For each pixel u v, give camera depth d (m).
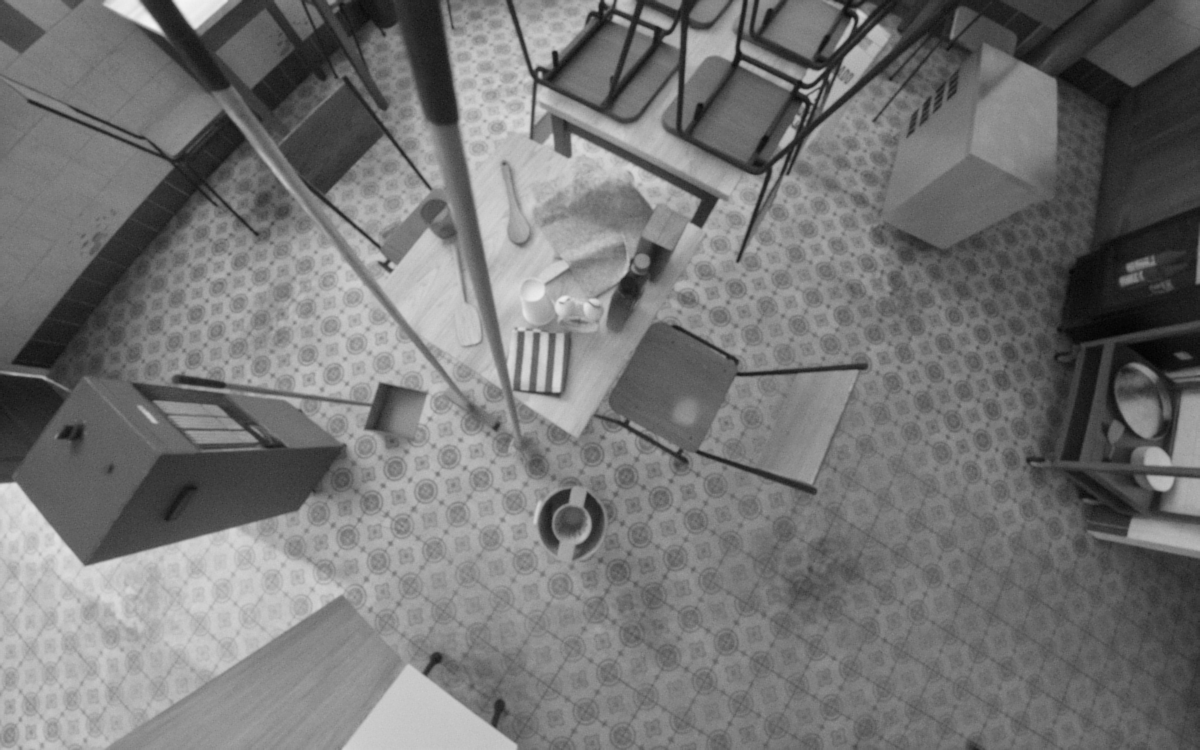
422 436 1.452
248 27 1.512
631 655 1.281
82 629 1.281
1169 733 1.164
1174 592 1.280
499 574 1.342
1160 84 1.561
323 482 1.414
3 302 1.265
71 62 1.101
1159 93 1.547
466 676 1.267
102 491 0.698
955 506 1.380
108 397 0.753
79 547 0.673
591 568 1.346
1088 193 1.718
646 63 0.904
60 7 1.007
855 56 1.255
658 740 1.219
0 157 1.071
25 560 1.335
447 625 1.304
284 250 1.636
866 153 1.744
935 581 1.320
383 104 1.766
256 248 1.640
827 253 1.620
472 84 1.839
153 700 1.231
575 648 1.287
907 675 1.250
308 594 1.325
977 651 1.260
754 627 1.297
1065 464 1.239
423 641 1.292
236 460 0.919
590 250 0.789
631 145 0.872
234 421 1.055
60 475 0.705
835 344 1.527
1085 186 1.728
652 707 1.243
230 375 1.509
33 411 1.306
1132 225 1.435
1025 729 1.191
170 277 1.615
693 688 1.255
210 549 1.356
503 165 0.847
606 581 1.336
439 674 1.268
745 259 1.612
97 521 0.685
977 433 1.442
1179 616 1.259
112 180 1.399
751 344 1.528
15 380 1.376
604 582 1.335
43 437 0.723
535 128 1.139
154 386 0.917
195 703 0.657
